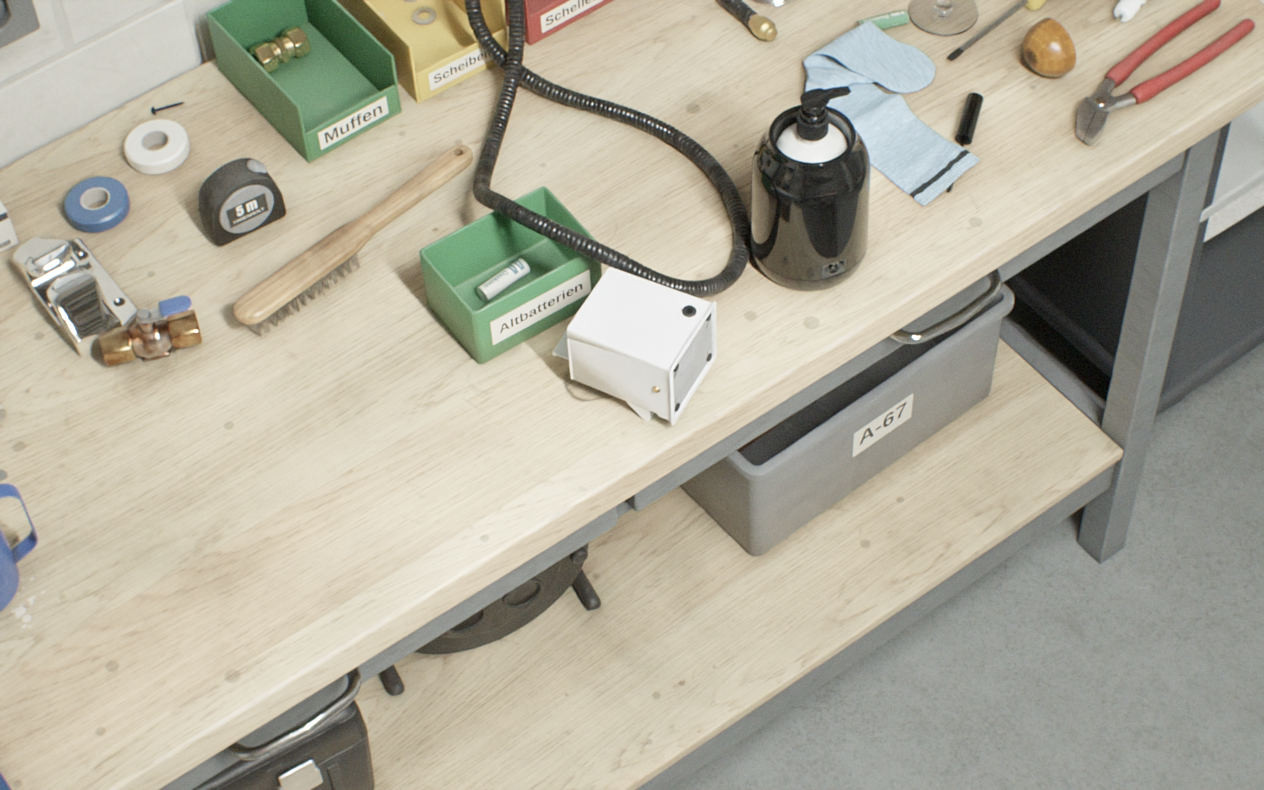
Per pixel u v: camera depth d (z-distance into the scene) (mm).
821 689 2803
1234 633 2832
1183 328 2782
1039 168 2100
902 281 2021
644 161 2119
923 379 2611
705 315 1889
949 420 2730
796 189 1916
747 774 2734
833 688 2803
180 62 2225
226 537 1874
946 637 2843
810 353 1974
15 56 2089
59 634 1820
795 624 2573
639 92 2174
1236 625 2839
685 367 1895
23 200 2115
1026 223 2059
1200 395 3062
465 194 2100
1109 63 2182
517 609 2492
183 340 1980
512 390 1959
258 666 1797
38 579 1853
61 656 1807
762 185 1937
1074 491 2715
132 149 2128
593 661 2551
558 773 2466
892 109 2134
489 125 2154
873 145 2118
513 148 2134
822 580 2608
